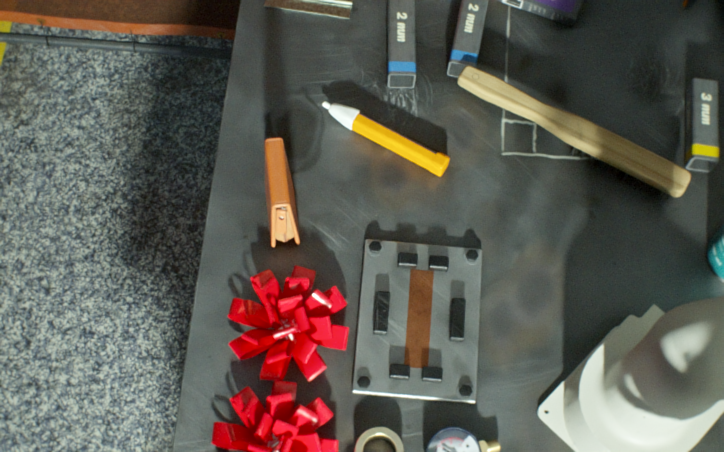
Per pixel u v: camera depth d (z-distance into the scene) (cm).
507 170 110.3
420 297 103.6
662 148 111.9
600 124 112.8
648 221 108.4
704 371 74.3
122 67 212.8
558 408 99.9
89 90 210.5
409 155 109.0
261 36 116.0
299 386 100.6
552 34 117.2
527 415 100.1
